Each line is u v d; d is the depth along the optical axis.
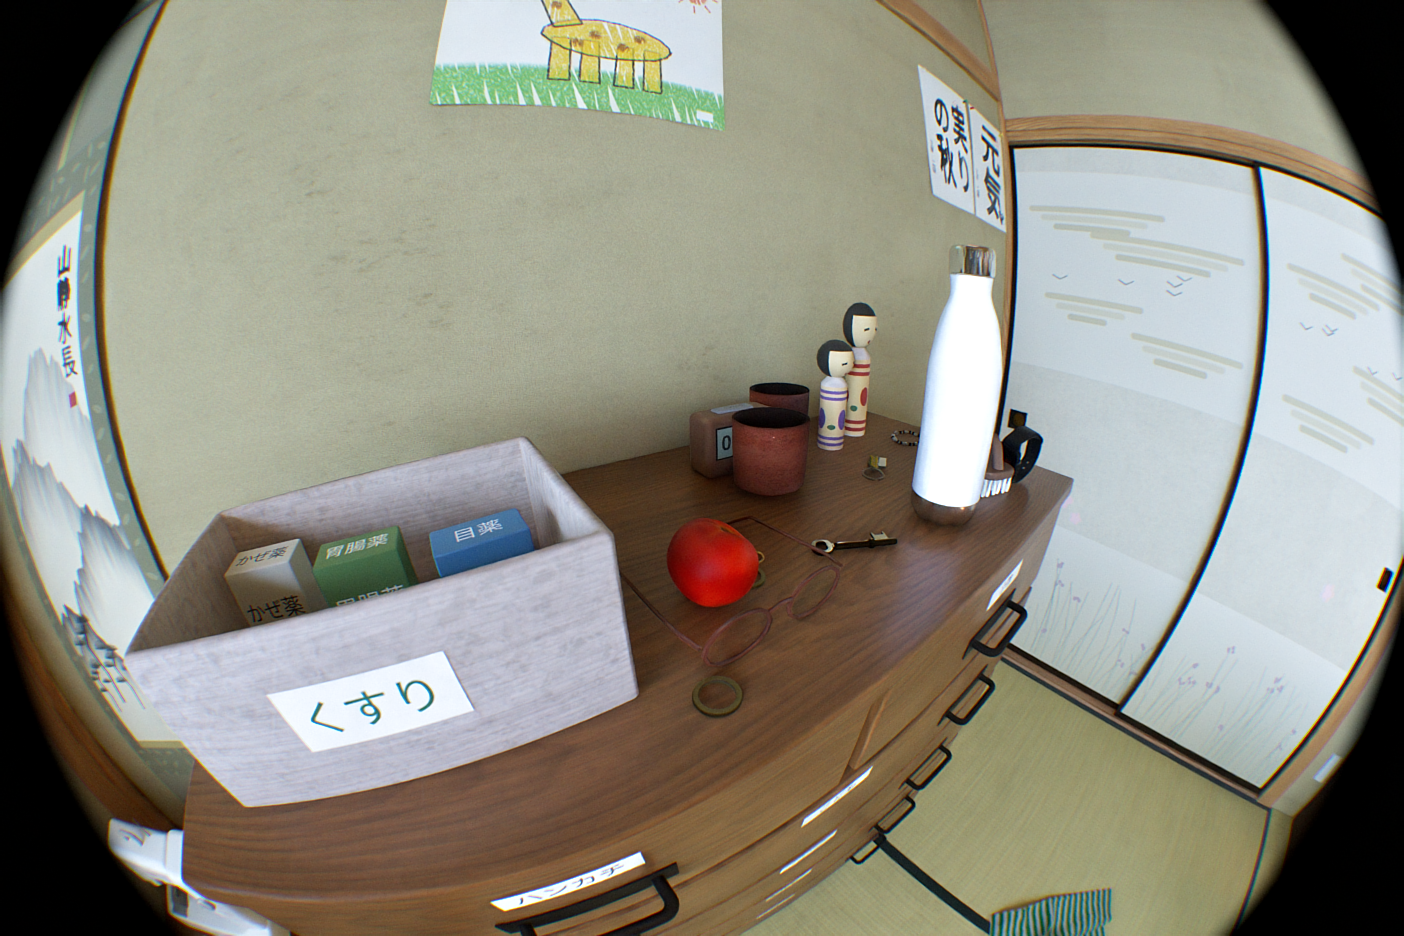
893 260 0.743
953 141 0.764
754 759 0.175
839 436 0.565
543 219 0.421
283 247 0.273
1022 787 0.758
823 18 0.500
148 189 0.122
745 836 0.215
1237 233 0.391
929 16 0.603
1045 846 0.554
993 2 0.668
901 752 0.358
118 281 0.129
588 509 0.197
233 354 0.268
